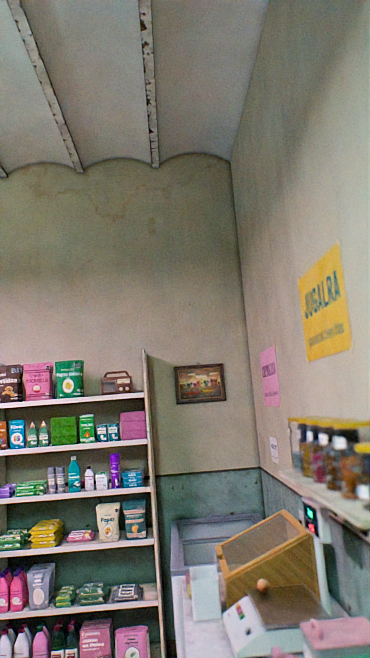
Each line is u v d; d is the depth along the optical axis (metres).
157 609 3.508
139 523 3.292
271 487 3.288
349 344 1.690
